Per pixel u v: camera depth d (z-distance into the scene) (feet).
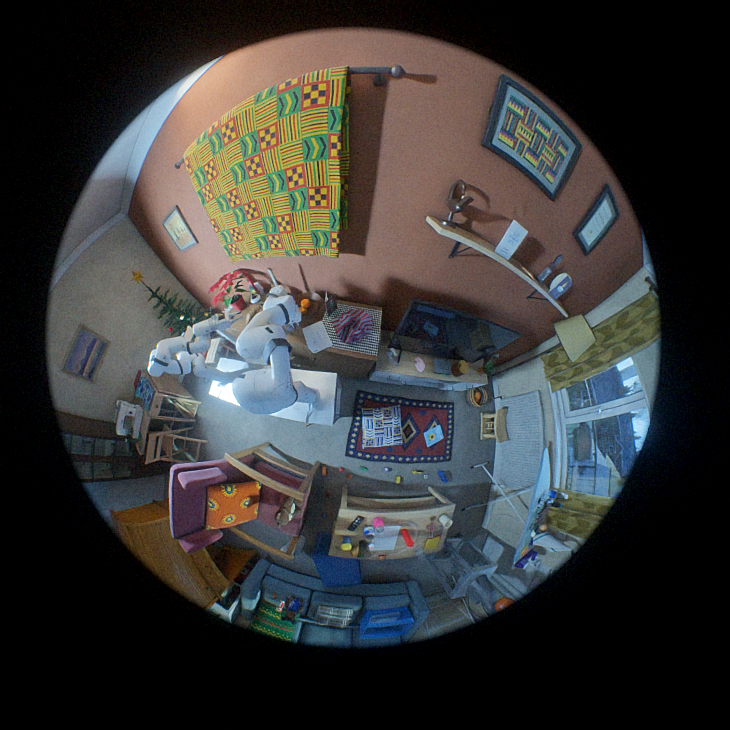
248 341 0.879
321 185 1.058
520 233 0.624
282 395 0.880
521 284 1.435
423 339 2.835
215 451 2.837
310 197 1.191
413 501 2.265
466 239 0.963
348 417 4.207
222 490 1.007
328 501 2.600
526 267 1.136
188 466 0.763
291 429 3.869
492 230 1.057
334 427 4.016
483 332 2.082
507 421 2.953
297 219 1.490
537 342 2.380
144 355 1.872
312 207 1.321
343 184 1.132
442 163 0.640
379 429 3.669
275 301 1.562
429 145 0.501
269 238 1.775
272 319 1.268
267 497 1.686
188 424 3.000
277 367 0.887
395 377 3.780
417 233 1.605
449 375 3.342
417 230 1.564
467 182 0.708
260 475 1.663
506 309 2.087
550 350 1.536
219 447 2.981
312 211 1.375
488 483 2.229
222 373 2.435
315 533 1.774
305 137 0.490
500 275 1.564
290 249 1.955
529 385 2.575
